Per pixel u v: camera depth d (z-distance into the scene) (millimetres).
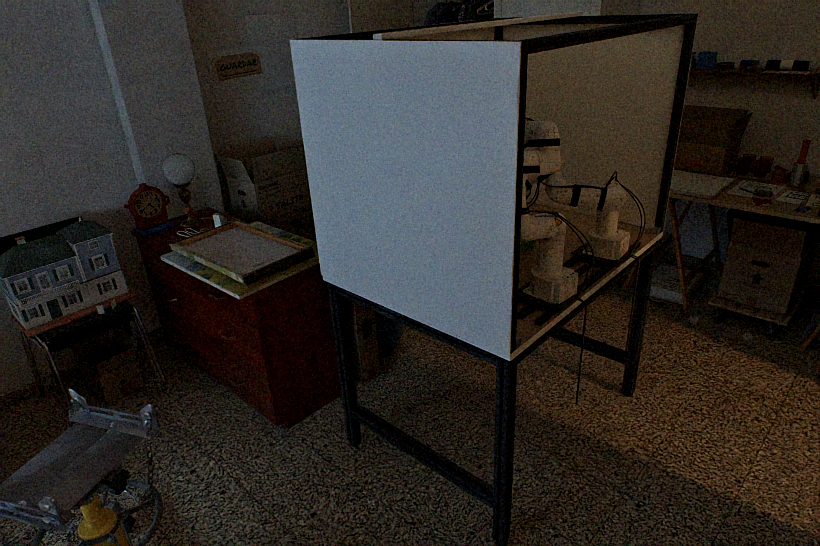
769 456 2344
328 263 2093
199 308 2722
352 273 2010
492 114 1364
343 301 2207
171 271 2810
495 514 1963
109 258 2716
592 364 2978
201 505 2261
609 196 1935
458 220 1565
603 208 1960
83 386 3028
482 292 1601
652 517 2104
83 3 2672
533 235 1743
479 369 2988
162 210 2972
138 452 2552
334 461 2441
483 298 1606
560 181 1972
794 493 2170
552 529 2079
